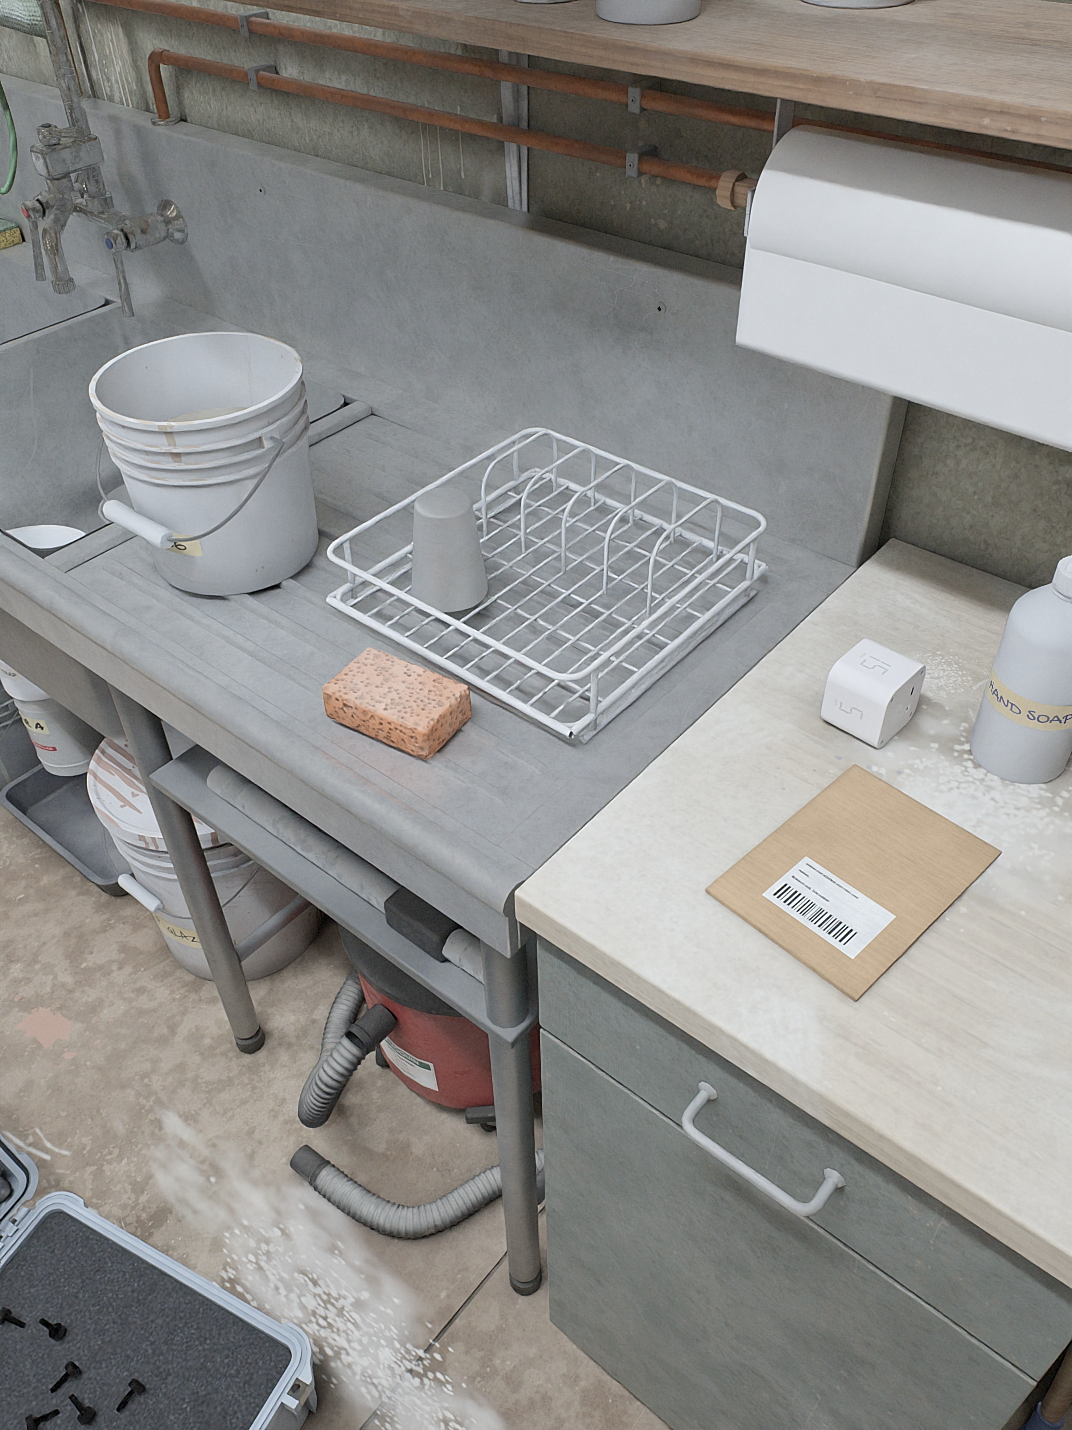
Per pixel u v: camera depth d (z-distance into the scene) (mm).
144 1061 1716
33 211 1589
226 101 1426
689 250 1107
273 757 950
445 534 994
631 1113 902
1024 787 866
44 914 1928
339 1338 1420
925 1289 754
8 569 1147
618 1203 1017
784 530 1156
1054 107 604
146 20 1443
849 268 760
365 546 1168
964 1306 734
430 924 1087
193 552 1070
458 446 1334
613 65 756
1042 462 991
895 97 652
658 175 1052
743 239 1064
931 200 712
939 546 1101
